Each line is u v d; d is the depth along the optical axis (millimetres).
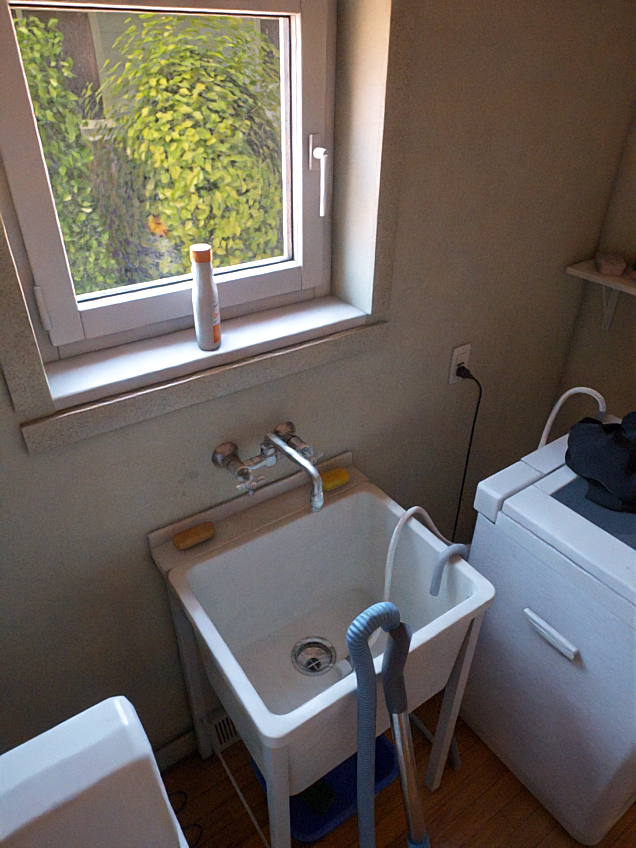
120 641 1378
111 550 1236
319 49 1117
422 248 1352
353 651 915
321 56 1126
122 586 1301
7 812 635
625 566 1174
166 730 1649
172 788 1666
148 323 1176
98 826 672
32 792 651
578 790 1434
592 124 1496
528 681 1460
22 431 990
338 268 1384
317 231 1307
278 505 1409
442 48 1133
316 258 1340
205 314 1127
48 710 1347
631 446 1319
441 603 1337
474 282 1516
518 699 1516
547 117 1389
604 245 1752
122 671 1430
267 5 1027
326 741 1106
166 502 1262
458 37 1142
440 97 1184
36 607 1192
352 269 1340
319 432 1440
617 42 1408
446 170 1284
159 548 1284
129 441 1137
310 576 1490
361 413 1499
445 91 1184
